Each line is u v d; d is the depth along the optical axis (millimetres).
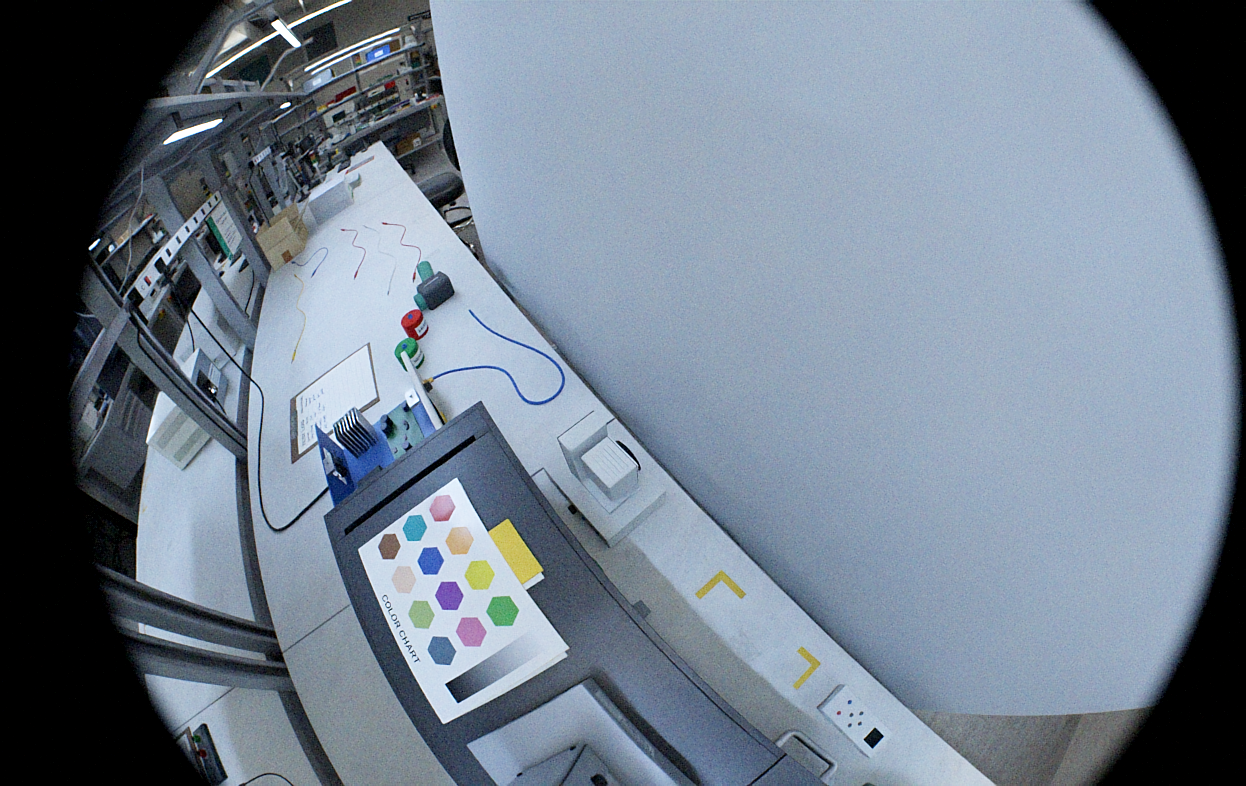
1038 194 96
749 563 556
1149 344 65
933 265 176
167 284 1355
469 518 333
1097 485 115
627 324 555
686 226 340
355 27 2741
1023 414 160
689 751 223
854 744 354
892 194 172
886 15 96
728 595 528
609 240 463
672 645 484
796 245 256
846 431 315
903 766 316
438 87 6738
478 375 749
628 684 261
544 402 710
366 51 3288
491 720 229
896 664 419
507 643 270
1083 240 85
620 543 573
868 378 266
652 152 310
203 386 569
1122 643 81
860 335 253
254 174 997
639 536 581
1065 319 113
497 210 762
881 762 331
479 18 348
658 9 189
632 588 534
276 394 709
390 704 373
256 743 205
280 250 1061
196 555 400
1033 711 178
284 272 1079
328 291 952
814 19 127
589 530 584
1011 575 199
